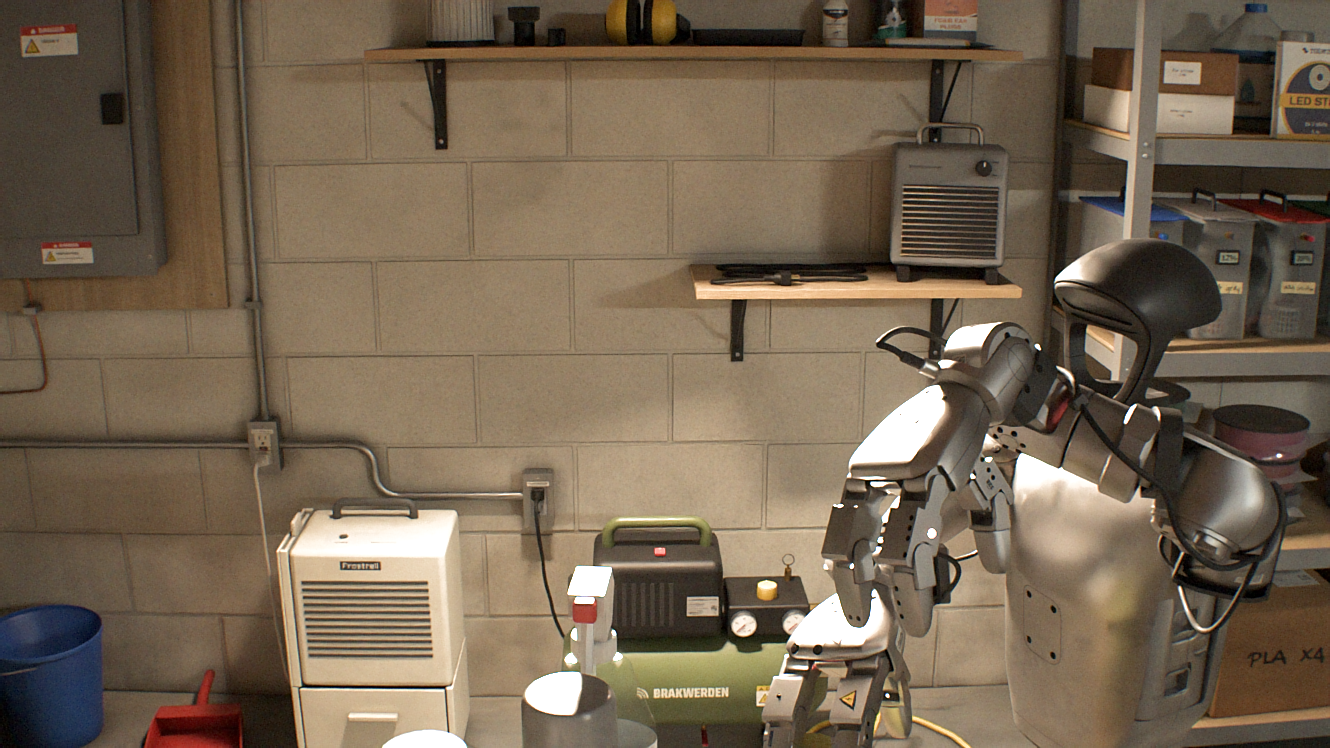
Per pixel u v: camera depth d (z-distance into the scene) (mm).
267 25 2516
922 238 2477
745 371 2732
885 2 2460
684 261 2668
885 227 2664
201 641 2851
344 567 2476
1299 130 2253
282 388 2707
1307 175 2664
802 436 2773
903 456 806
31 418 2704
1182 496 828
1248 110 2413
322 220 2619
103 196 2470
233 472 2751
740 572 2849
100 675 2671
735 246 2664
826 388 2747
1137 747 1100
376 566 2478
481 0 2400
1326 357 2302
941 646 2914
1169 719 1089
